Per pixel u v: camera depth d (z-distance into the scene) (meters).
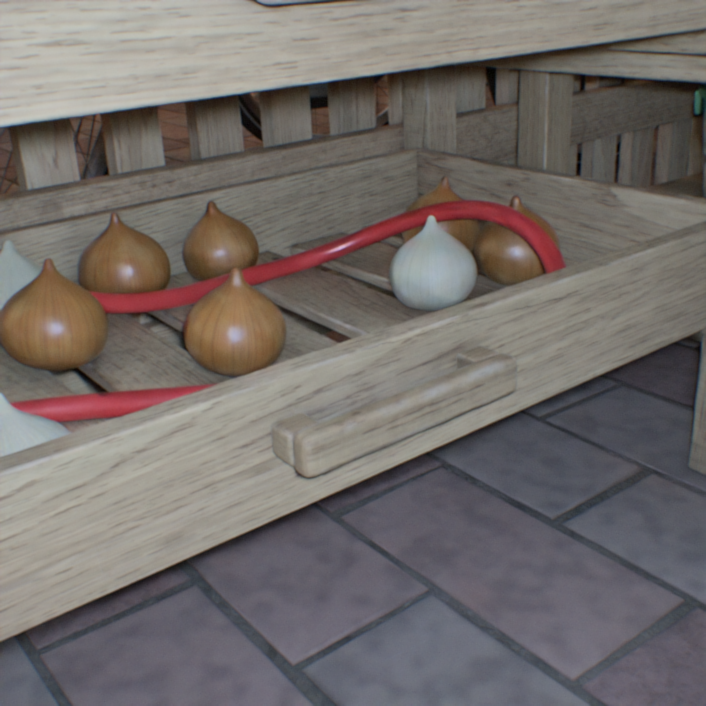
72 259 0.734
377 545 0.705
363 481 0.788
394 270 0.670
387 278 0.754
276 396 0.429
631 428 0.851
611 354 0.587
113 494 0.390
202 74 0.360
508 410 0.538
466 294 0.671
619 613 0.615
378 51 0.408
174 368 0.603
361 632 0.614
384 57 0.411
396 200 0.924
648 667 0.567
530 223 0.669
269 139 0.909
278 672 0.580
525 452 0.819
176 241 0.787
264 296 0.584
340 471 0.468
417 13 0.415
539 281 0.534
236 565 0.686
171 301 0.698
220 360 0.566
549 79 0.912
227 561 0.691
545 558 0.675
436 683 0.563
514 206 0.705
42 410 0.529
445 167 0.893
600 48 0.705
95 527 0.389
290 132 0.912
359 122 0.960
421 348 0.479
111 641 0.614
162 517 0.409
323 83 1.605
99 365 0.614
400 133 0.963
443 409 0.458
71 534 0.383
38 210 0.753
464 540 0.701
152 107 0.816
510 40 0.455
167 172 0.814
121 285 0.686
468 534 0.708
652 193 0.713
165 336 0.830
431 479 0.785
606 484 0.765
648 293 0.592
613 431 0.848
